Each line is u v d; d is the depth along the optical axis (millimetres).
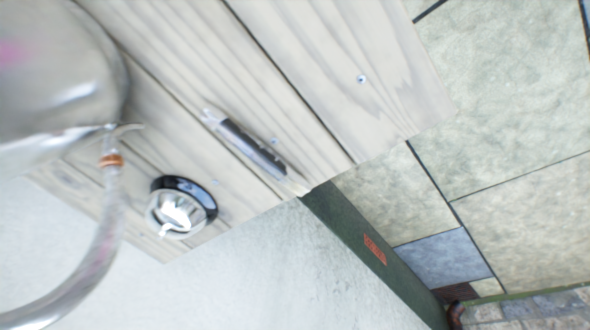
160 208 254
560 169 1020
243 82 199
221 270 546
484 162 1051
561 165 1009
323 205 1053
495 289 1557
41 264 339
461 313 1564
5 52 127
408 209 1273
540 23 750
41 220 359
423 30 808
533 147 980
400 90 183
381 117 198
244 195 276
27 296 317
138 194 304
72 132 166
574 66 802
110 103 184
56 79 147
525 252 1328
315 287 768
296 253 773
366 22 161
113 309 375
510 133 961
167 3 173
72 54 154
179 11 175
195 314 462
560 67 809
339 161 230
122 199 172
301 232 845
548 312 1419
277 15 167
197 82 205
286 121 213
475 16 765
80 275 135
